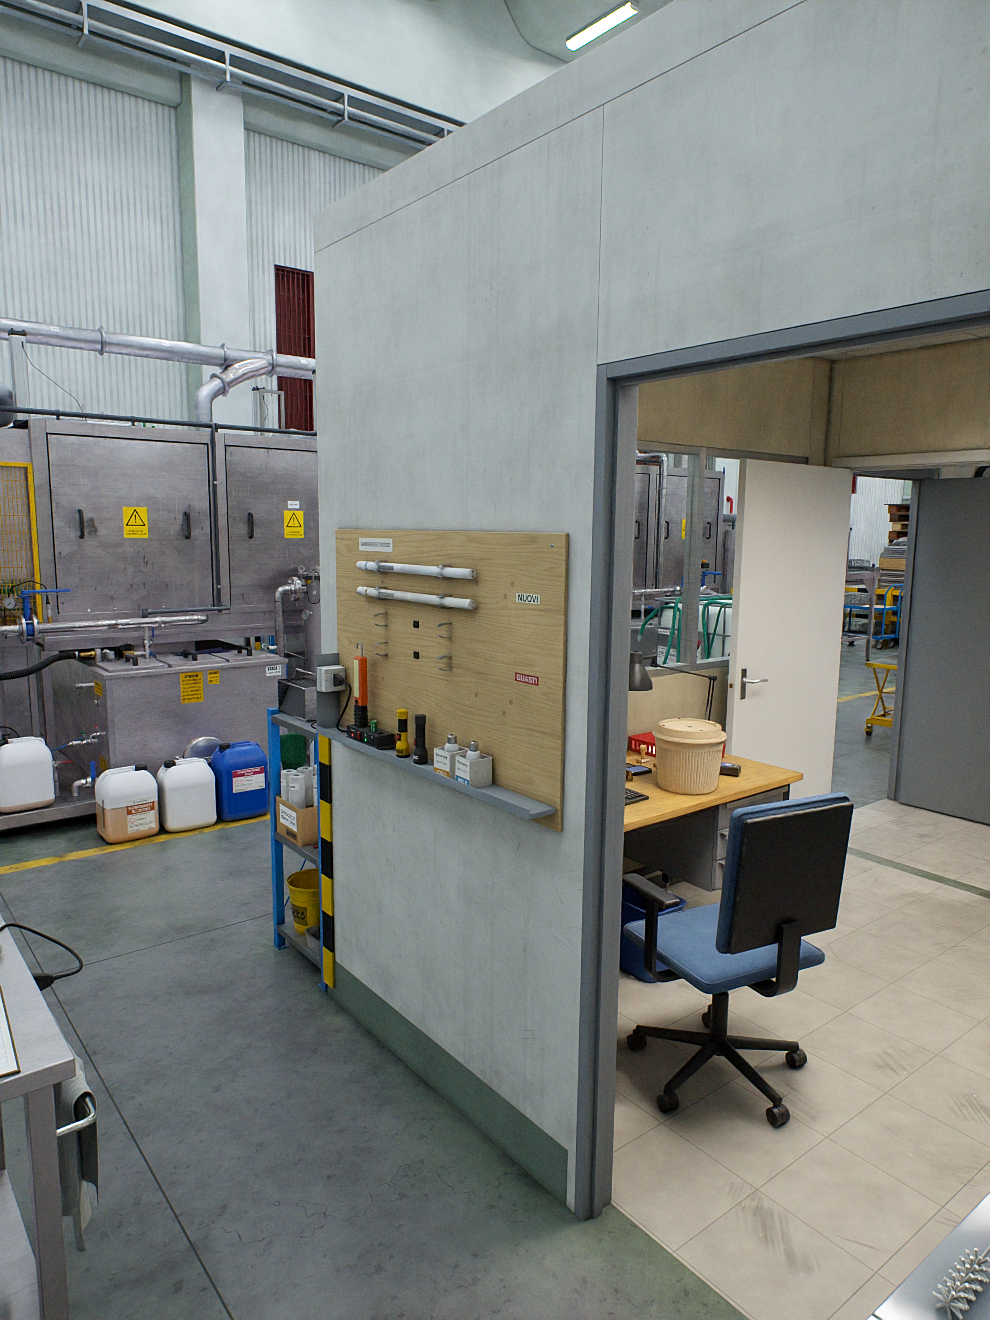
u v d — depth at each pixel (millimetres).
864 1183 2346
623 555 2002
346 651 2904
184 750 5335
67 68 7982
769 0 1525
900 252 1385
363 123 9929
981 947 3690
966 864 4611
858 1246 2139
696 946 2674
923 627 5415
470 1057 2547
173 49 7992
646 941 2633
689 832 3467
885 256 1404
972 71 1282
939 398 4168
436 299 2365
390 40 9282
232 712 5496
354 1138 2498
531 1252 2112
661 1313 1951
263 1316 1933
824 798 2493
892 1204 2274
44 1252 1486
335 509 2906
